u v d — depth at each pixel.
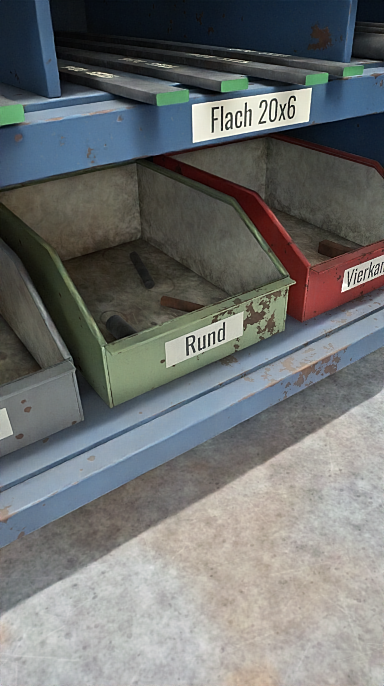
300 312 0.566
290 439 0.620
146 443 0.432
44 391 0.410
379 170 0.655
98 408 0.462
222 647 0.425
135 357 0.451
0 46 0.321
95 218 0.696
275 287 0.502
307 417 0.651
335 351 0.535
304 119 0.360
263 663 0.414
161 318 0.575
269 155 0.813
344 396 0.682
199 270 0.654
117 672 0.409
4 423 0.401
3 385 0.386
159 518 0.531
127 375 0.455
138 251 0.717
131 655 0.420
